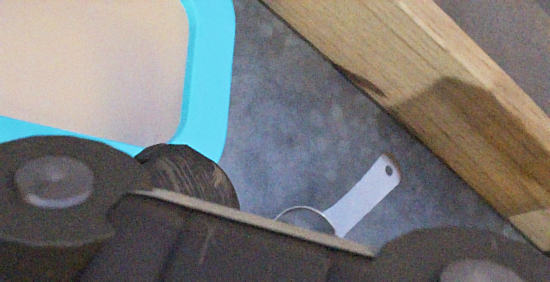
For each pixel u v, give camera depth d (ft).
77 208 0.215
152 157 0.389
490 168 1.942
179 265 0.203
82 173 0.226
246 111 1.770
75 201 0.217
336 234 1.694
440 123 1.894
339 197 1.846
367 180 1.747
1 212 0.209
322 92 1.875
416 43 1.713
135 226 0.210
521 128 1.770
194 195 0.375
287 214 1.704
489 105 1.760
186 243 0.207
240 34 1.797
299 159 1.813
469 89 1.750
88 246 0.205
